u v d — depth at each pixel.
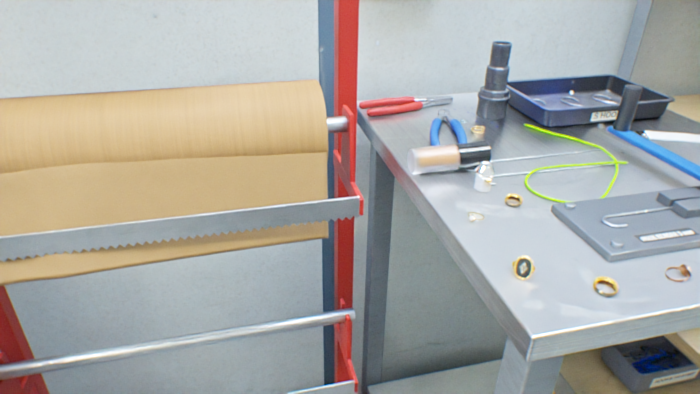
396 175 0.698
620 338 0.429
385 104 0.878
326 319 0.825
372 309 1.078
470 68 0.963
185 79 0.845
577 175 0.653
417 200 0.626
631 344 1.394
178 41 0.814
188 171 0.584
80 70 0.799
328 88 0.910
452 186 0.623
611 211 0.554
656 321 0.429
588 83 0.947
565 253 0.501
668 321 0.434
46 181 0.548
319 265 1.106
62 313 1.007
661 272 0.475
